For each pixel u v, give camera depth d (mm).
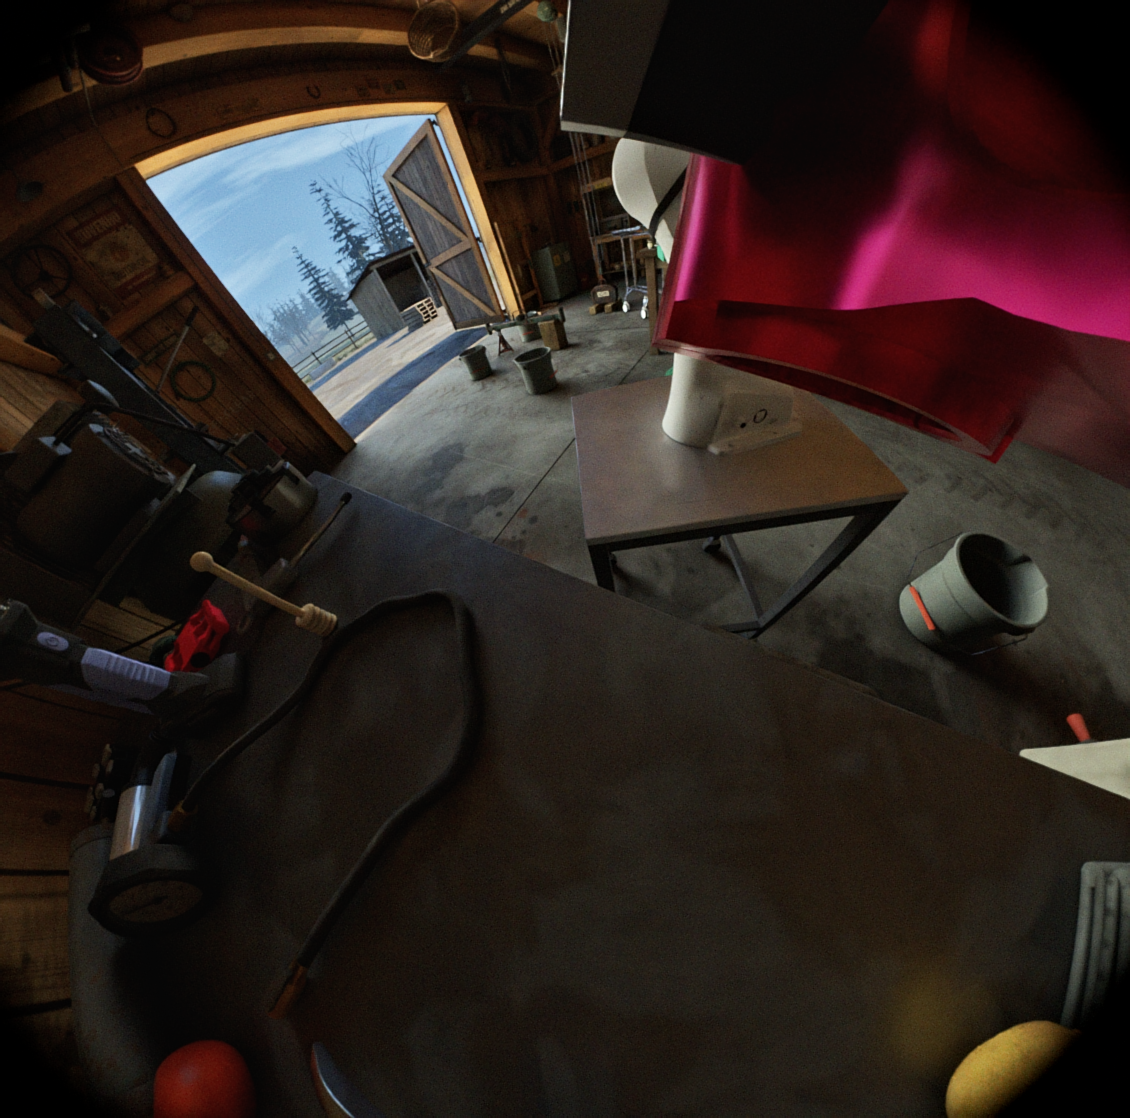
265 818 132
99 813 126
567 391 2162
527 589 176
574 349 2706
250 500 290
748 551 1019
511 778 119
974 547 530
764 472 339
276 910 97
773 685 109
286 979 65
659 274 4174
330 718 163
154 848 85
